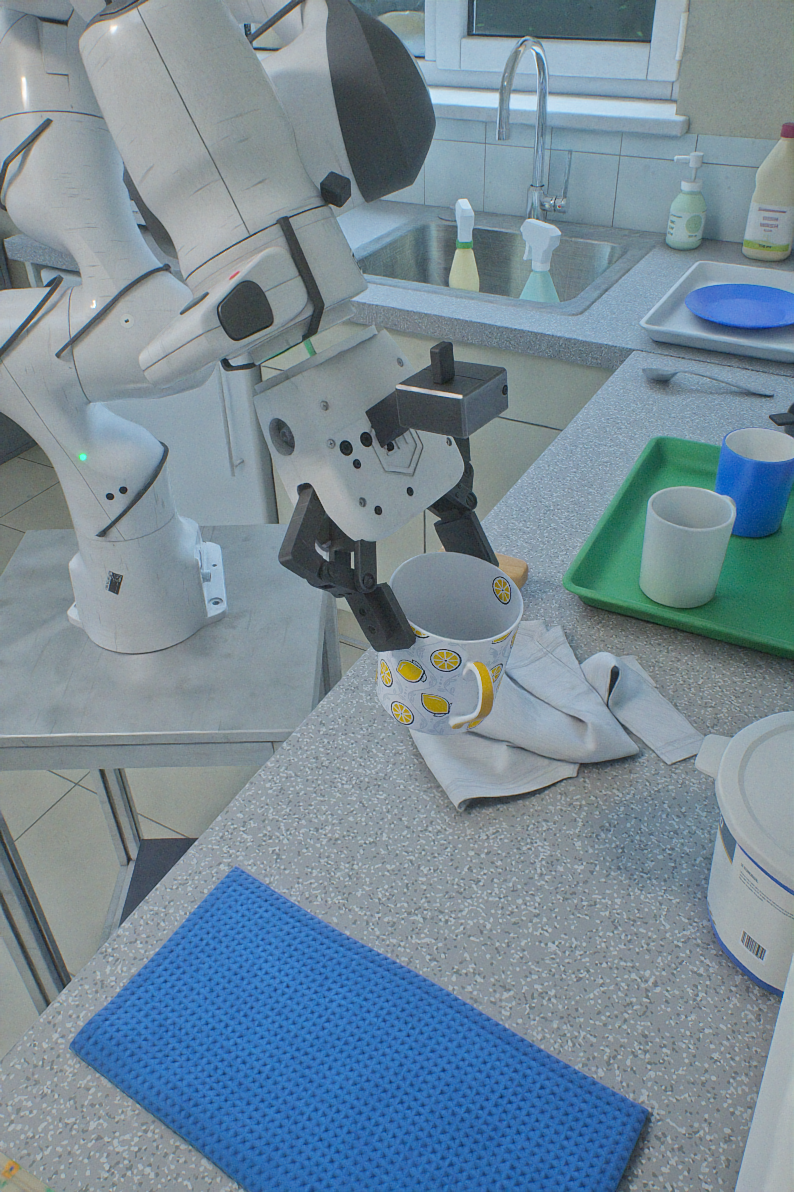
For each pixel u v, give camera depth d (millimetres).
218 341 444
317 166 541
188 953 636
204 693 1003
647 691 836
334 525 533
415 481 527
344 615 2301
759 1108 67
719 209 1872
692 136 1826
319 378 492
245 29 2346
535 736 769
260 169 465
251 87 461
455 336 1610
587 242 1915
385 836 719
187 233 478
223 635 1081
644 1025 594
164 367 467
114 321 862
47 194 836
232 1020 599
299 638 1074
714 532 872
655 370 1377
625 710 819
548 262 1719
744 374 1379
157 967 628
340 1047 583
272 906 664
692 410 1288
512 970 627
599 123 1855
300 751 792
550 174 1997
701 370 1394
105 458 938
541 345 1540
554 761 773
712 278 1699
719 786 582
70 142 832
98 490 950
